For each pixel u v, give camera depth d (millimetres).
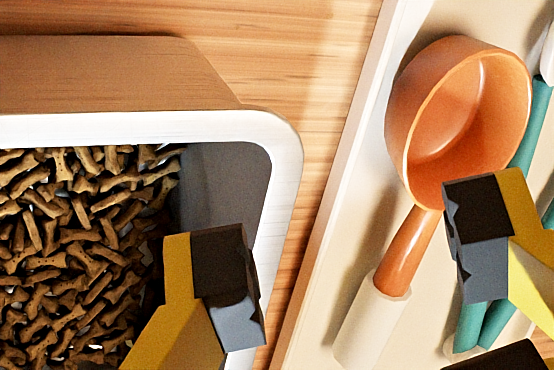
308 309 466
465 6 406
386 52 390
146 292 413
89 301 392
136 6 350
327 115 413
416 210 426
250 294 176
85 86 309
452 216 183
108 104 302
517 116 415
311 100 405
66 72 314
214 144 358
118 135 287
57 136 278
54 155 342
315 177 429
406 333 507
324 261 453
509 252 174
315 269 440
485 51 382
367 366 473
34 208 366
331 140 421
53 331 398
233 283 175
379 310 451
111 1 345
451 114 432
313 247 439
